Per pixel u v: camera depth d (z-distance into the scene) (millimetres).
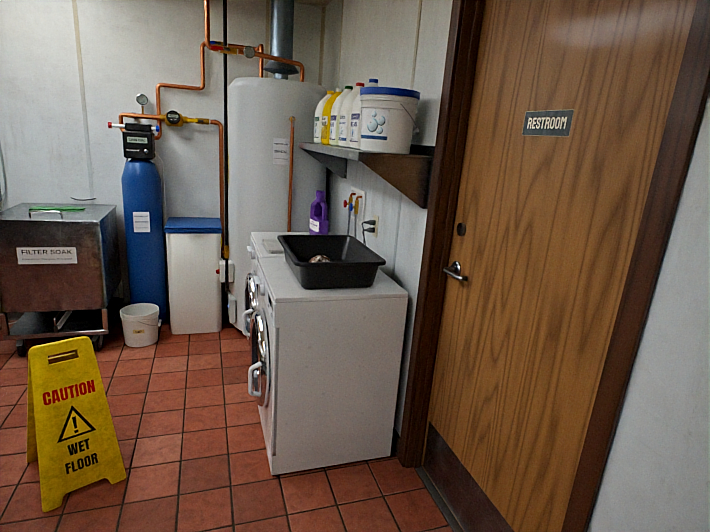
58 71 2942
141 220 3086
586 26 1155
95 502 1782
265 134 2799
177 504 1807
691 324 849
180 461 2039
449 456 1858
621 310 973
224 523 1734
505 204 1481
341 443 2038
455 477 1816
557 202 1262
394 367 2007
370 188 2487
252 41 3245
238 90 2798
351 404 1992
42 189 3106
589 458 1063
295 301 1765
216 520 1744
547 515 1324
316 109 2655
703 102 810
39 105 2963
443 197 1748
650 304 927
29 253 2626
